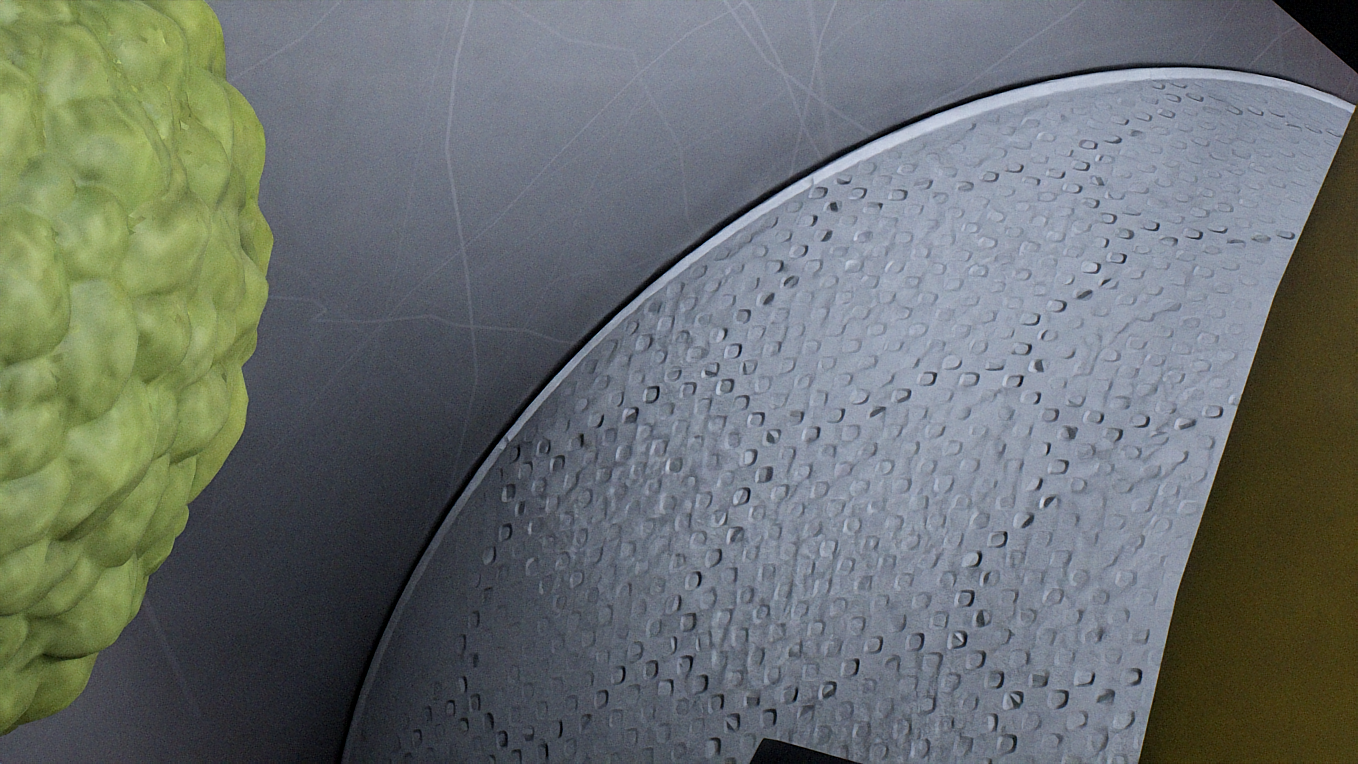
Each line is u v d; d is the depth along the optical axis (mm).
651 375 264
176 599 266
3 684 191
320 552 269
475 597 267
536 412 270
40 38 184
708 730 246
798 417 255
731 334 263
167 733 271
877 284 260
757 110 266
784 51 265
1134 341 250
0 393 180
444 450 269
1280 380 63
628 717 251
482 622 266
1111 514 238
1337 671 57
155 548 199
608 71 259
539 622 261
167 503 194
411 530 272
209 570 266
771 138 268
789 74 266
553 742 256
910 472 247
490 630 265
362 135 253
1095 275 256
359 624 274
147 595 264
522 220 262
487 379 268
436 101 254
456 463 270
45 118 183
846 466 250
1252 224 261
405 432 267
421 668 270
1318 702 58
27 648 192
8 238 179
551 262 265
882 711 237
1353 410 60
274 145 250
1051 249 259
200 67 196
